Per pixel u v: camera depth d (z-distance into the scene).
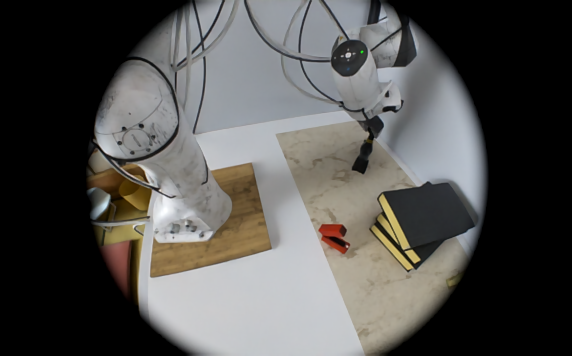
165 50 0.226
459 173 0.437
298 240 0.450
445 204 0.394
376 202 0.523
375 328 0.321
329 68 0.690
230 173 0.577
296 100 0.760
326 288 0.378
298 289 0.377
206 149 0.673
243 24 0.499
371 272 0.397
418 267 0.367
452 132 0.433
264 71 0.632
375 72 0.312
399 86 0.572
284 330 0.326
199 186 0.355
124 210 1.266
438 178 0.509
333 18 0.285
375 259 0.416
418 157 0.569
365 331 0.319
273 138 0.718
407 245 0.346
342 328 0.326
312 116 0.827
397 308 0.343
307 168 0.611
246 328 0.326
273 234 0.460
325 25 0.562
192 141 0.293
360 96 0.344
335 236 0.392
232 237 0.440
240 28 0.505
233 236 0.441
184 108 0.308
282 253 0.429
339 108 0.857
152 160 0.202
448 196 0.410
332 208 0.510
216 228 0.447
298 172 0.599
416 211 0.384
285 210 0.506
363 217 0.491
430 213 0.379
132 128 0.156
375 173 0.598
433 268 0.393
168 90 0.194
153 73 0.187
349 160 0.638
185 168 0.303
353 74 0.298
